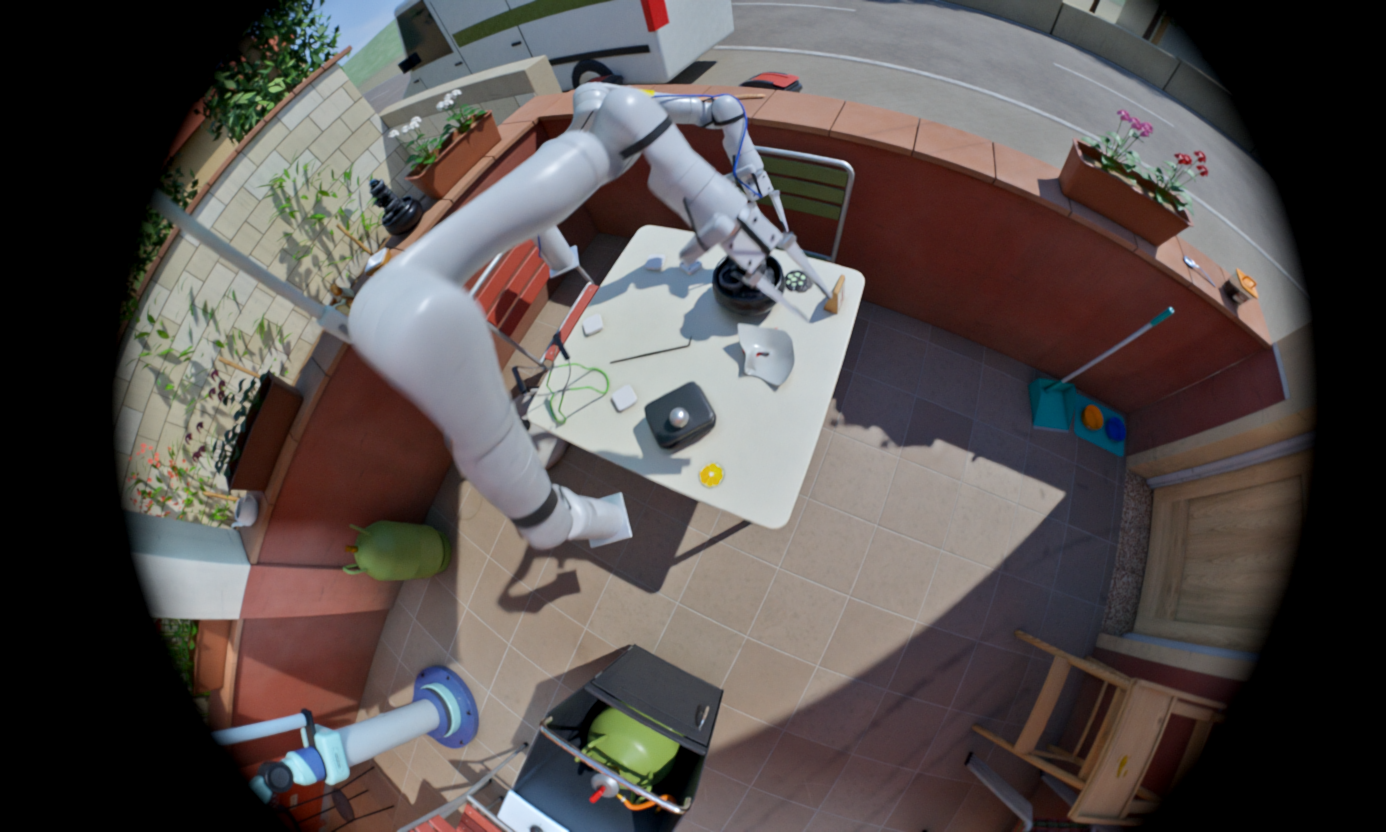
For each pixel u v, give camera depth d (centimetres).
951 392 156.3
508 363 197.3
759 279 45.7
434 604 150.6
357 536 119.7
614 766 71.1
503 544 158.8
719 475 83.8
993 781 73.4
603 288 109.7
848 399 162.5
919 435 151.7
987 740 97.3
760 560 143.0
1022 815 52.4
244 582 70.5
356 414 117.4
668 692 100.7
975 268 125.2
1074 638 104.9
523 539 158.6
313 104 139.5
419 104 175.8
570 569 151.0
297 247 182.9
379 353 18.9
